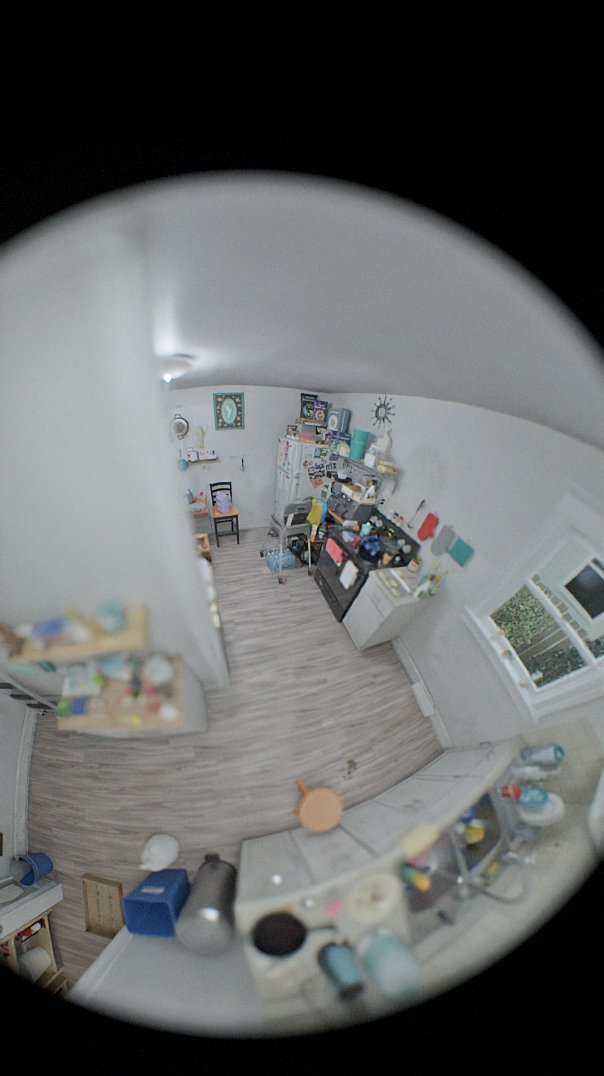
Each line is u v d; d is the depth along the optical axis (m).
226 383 1.665
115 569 0.644
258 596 2.653
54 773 1.172
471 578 1.067
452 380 0.421
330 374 1.020
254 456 2.688
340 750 1.470
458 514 1.057
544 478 0.369
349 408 1.750
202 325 0.387
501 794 0.398
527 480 0.472
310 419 2.111
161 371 0.259
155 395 0.280
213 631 1.089
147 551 0.624
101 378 0.223
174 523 0.553
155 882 0.609
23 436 0.238
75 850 0.735
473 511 0.922
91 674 1.083
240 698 1.838
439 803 0.593
